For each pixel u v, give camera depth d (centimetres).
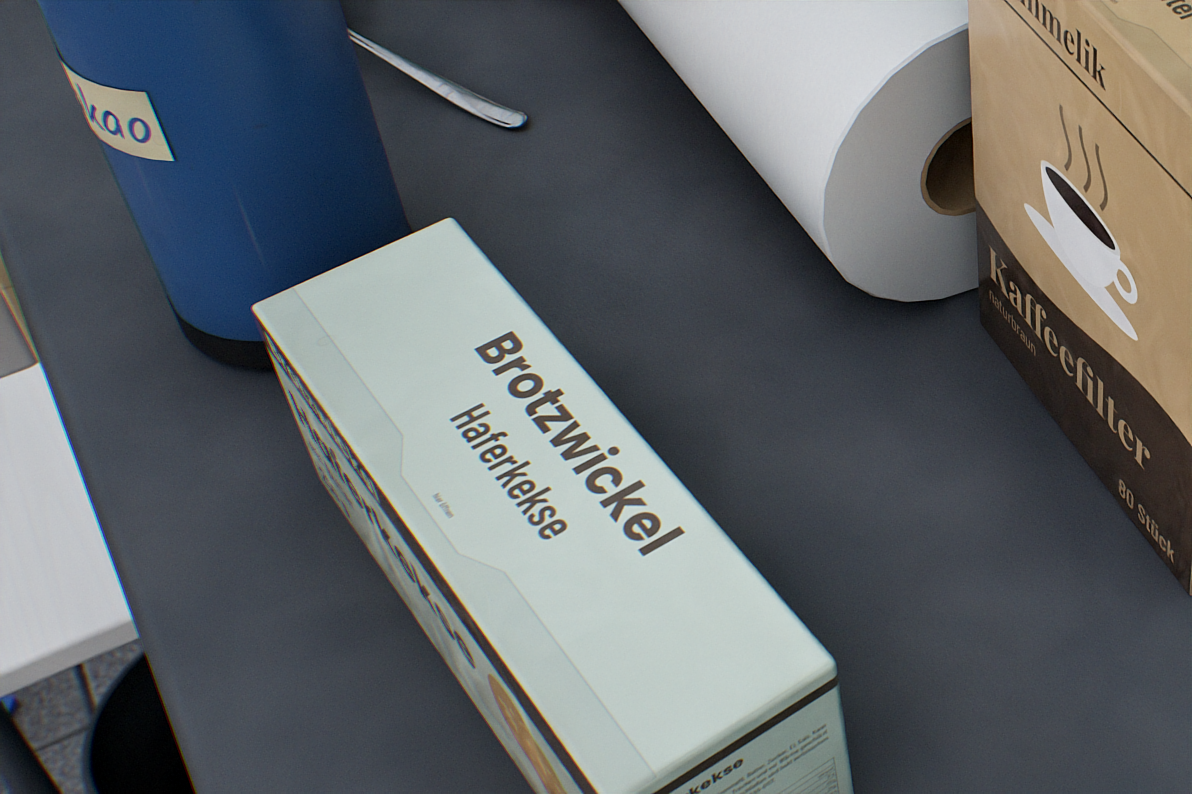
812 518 56.5
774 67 58.8
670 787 42.2
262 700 51.5
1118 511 56.9
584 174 67.8
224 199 55.3
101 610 113.7
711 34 61.5
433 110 70.3
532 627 44.4
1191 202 45.6
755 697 43.1
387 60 70.9
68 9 51.0
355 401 49.5
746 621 44.7
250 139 54.4
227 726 50.9
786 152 58.4
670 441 58.6
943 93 57.5
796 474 57.7
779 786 45.2
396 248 53.9
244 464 57.6
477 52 72.9
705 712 42.8
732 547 46.3
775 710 43.3
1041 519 56.6
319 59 55.1
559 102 70.8
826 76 57.1
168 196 55.2
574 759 42.0
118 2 50.5
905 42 56.3
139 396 59.5
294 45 54.0
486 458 48.2
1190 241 46.3
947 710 51.7
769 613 44.8
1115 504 57.1
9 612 113.5
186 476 57.2
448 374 50.3
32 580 115.2
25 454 122.5
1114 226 50.1
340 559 55.0
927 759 50.6
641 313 62.7
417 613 52.5
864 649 53.1
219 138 54.0
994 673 52.6
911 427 59.2
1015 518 56.6
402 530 47.5
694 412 59.5
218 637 53.0
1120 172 48.6
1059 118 50.8
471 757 50.3
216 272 57.2
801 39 58.2
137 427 58.6
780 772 44.9
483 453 48.3
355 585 54.4
